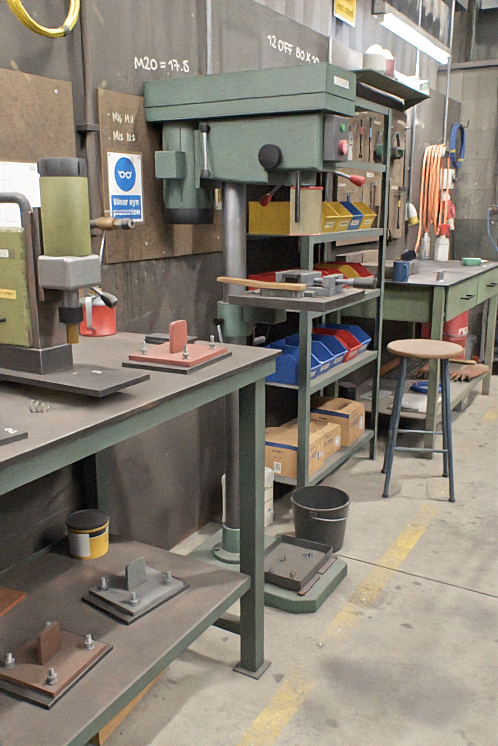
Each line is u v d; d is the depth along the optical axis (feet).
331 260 11.591
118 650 4.973
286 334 10.455
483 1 16.744
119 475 7.381
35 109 5.738
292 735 5.486
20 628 5.232
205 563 6.169
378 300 10.780
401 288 11.119
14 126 5.575
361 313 11.555
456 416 13.632
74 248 3.998
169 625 5.266
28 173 5.751
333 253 11.629
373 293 10.365
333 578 7.475
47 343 4.293
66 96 6.014
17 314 4.237
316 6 11.451
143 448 7.692
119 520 7.475
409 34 12.413
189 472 8.567
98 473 6.681
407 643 6.627
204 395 4.769
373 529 8.935
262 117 6.427
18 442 3.474
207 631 6.817
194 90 6.614
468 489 10.173
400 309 11.202
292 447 9.167
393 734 5.495
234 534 7.796
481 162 17.548
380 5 10.992
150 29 6.945
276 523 9.105
